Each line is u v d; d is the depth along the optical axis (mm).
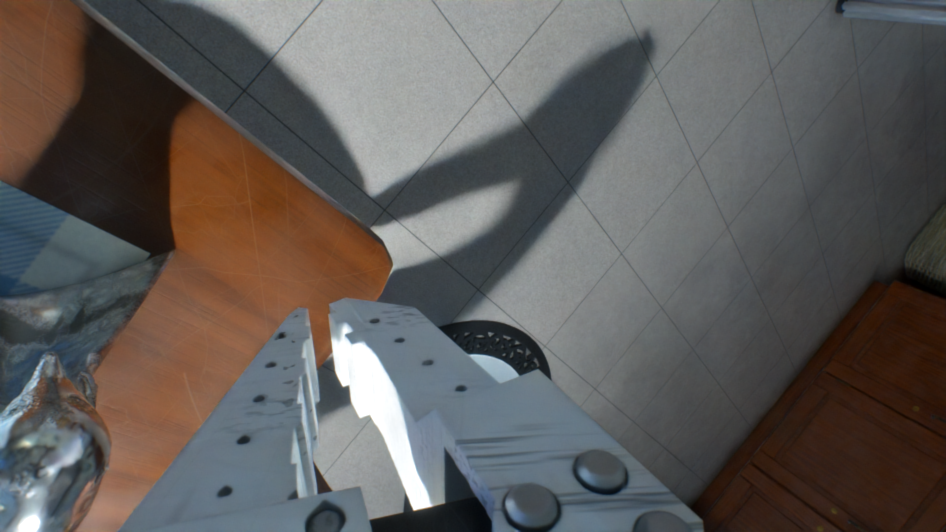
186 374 223
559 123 1246
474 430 72
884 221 2433
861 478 2265
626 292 1643
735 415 2447
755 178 1756
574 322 1571
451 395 92
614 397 1850
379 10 939
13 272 178
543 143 1245
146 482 233
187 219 199
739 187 1729
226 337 225
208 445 83
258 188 208
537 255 1382
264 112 910
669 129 1447
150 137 183
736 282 1965
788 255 2089
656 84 1355
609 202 1441
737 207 1770
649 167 1467
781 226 1970
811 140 1839
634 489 64
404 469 100
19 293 181
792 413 2517
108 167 180
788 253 2082
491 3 1041
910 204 2509
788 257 2095
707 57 1411
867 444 2310
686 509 62
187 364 221
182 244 202
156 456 231
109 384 208
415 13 974
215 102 866
